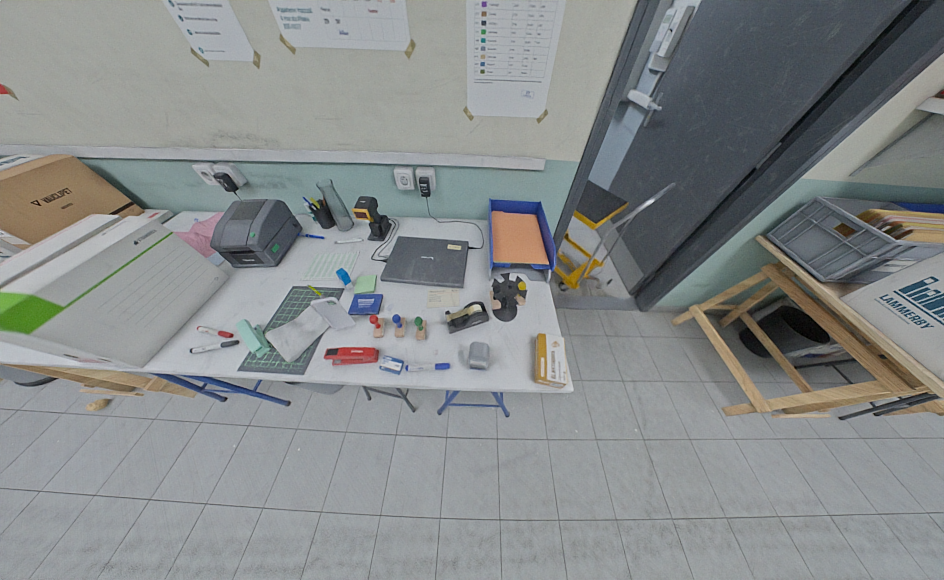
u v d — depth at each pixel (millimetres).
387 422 1150
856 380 1347
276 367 590
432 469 1035
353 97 701
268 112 733
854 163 798
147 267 575
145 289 574
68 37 592
